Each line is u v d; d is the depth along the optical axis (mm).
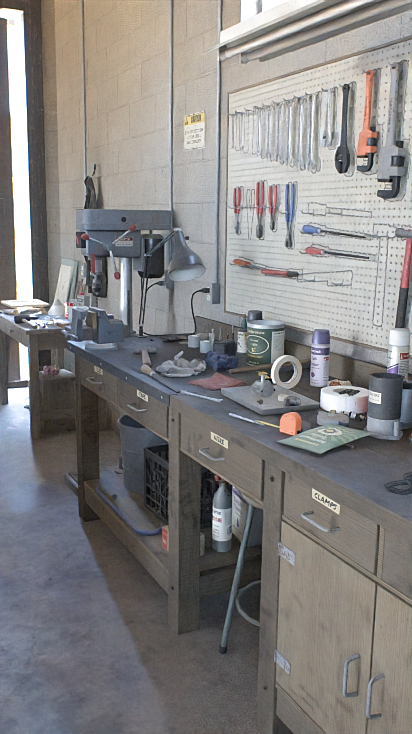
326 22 1918
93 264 3772
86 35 5037
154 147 4145
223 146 3426
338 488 1619
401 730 1539
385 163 2341
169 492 2573
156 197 4176
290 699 1946
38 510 3723
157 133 4092
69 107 5512
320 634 1788
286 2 1944
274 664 2002
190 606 2613
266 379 2636
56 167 5897
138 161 4373
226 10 3299
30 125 5731
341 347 2740
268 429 2033
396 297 2410
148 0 4057
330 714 1776
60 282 5822
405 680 1515
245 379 2671
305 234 2845
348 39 2557
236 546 2852
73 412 5026
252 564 2739
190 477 2513
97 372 3195
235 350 3073
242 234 3283
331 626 1743
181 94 3780
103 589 2934
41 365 6133
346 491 1593
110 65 4666
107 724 2143
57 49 5675
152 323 4381
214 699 2263
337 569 1703
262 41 2058
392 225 2398
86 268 5107
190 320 3903
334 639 1736
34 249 5927
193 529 2558
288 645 1930
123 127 4550
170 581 2632
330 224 2697
